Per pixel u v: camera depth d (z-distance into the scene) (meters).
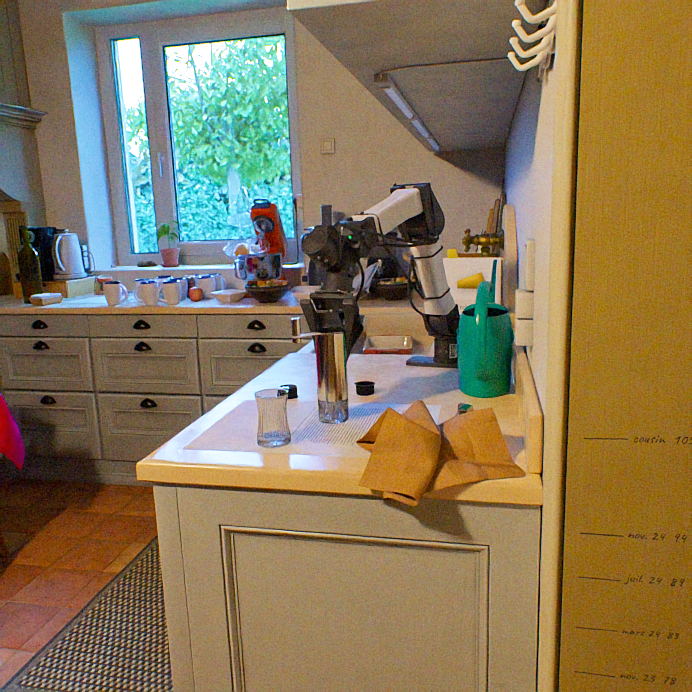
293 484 0.987
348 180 3.279
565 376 0.647
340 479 0.968
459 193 3.174
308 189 3.333
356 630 1.039
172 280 3.013
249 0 3.342
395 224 1.346
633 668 0.693
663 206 0.596
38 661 1.911
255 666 1.096
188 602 1.086
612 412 0.644
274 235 3.259
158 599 2.202
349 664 1.055
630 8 0.570
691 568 0.658
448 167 3.160
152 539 2.619
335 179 3.292
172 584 1.086
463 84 1.467
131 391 3.059
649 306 0.616
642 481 0.651
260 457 1.041
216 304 2.927
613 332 0.628
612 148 0.596
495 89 1.543
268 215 3.157
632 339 0.626
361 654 1.046
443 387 1.415
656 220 0.600
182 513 1.053
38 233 3.417
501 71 1.343
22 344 3.137
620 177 0.599
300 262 3.702
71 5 3.410
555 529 0.681
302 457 1.034
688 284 0.605
